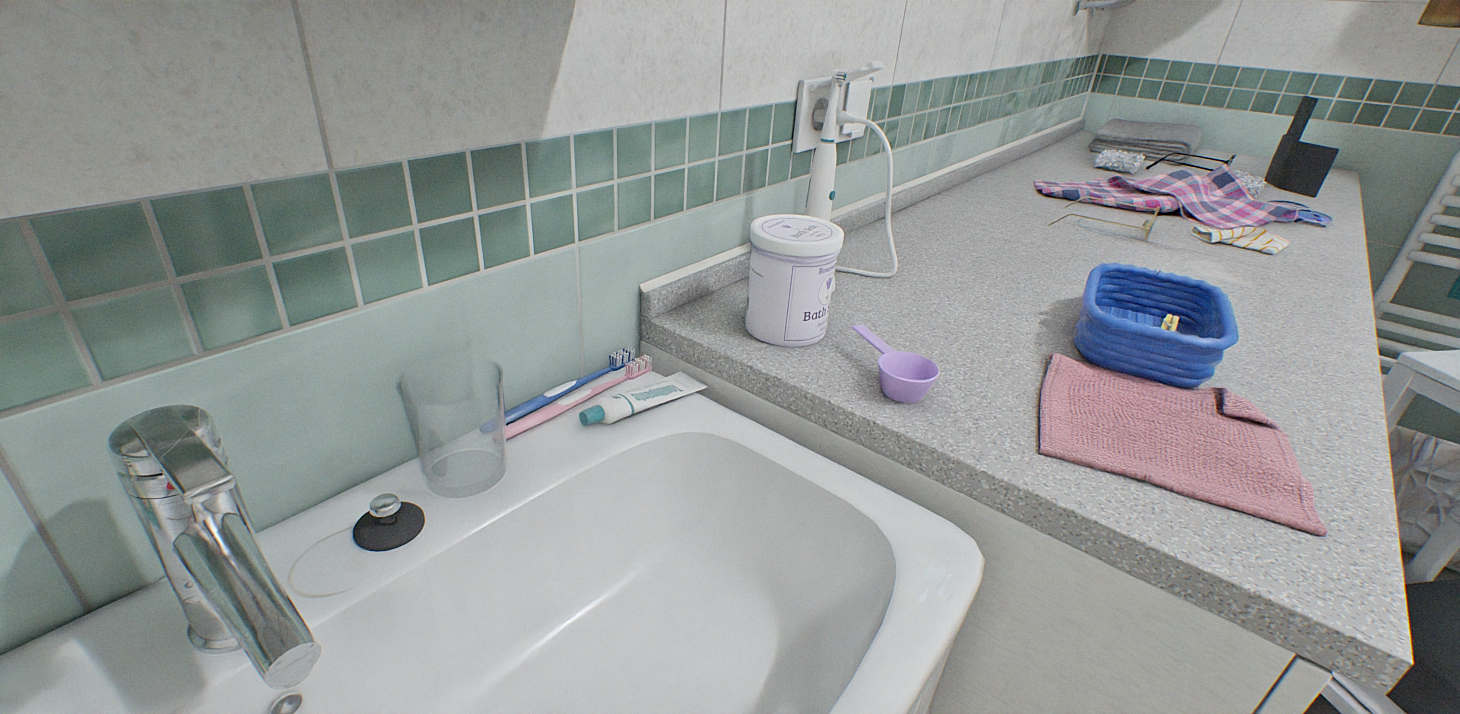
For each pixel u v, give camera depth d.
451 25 0.460
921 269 0.879
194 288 0.398
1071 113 1.809
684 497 0.631
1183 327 0.742
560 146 0.565
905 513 0.523
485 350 0.579
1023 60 1.369
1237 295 0.850
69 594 0.404
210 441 0.349
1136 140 1.568
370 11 0.419
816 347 0.674
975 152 1.342
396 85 0.446
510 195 0.544
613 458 0.578
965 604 0.451
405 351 0.520
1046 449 0.530
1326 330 0.768
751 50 0.709
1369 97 1.516
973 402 0.596
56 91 0.326
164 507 0.341
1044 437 0.545
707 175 0.726
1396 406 1.048
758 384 0.637
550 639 0.559
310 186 0.427
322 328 0.465
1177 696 0.472
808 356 0.657
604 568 0.604
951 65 1.109
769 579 0.588
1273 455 0.537
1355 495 0.505
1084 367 0.638
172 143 0.367
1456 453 1.543
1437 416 1.623
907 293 0.807
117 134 0.348
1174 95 1.742
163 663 0.384
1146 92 1.778
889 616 0.438
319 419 0.486
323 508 0.499
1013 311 0.775
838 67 0.850
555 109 0.548
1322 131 1.584
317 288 0.453
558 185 0.577
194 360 0.412
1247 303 0.829
